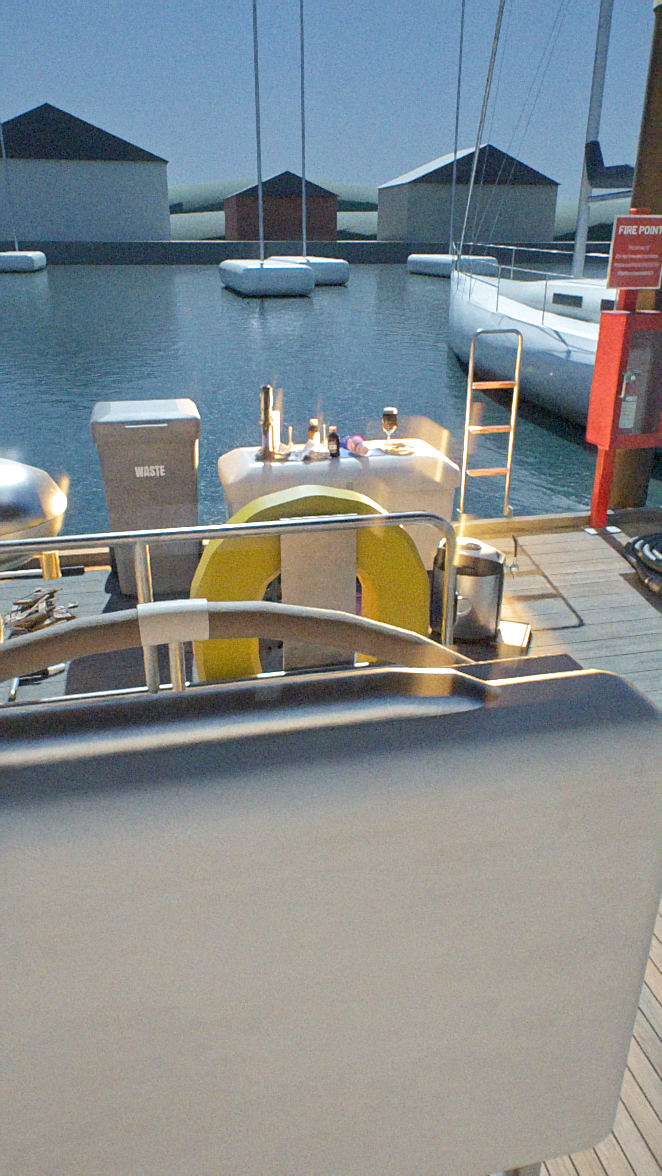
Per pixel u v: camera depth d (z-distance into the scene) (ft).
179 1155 1.133
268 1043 1.089
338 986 1.078
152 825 0.925
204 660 5.393
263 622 2.203
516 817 1.035
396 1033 1.139
